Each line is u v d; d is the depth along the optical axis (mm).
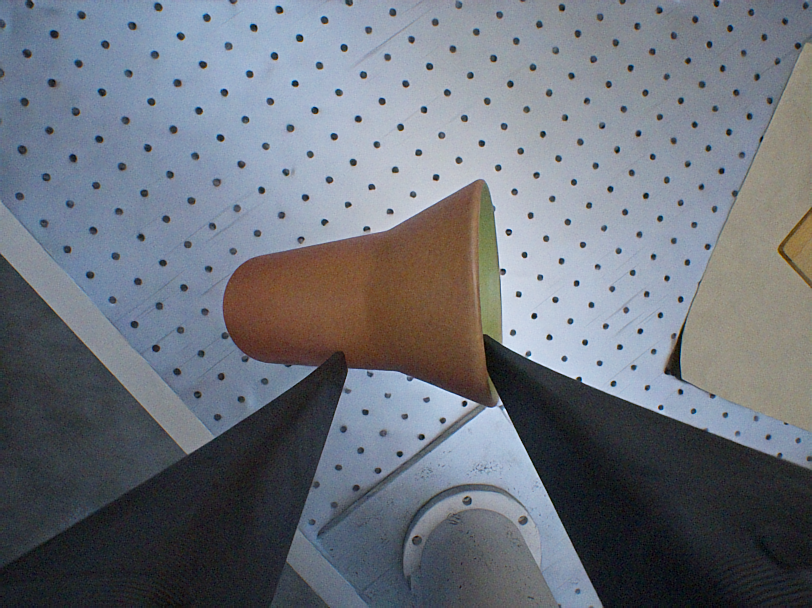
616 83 245
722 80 253
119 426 897
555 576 261
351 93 228
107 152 217
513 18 235
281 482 53
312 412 71
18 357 859
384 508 243
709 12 248
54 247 218
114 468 904
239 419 238
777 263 269
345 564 244
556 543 259
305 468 64
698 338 267
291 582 977
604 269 256
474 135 238
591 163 248
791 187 265
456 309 76
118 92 215
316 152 229
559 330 256
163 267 225
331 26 224
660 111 250
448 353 82
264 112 224
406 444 252
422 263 83
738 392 275
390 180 235
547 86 241
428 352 87
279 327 115
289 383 240
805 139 263
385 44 228
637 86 247
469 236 75
